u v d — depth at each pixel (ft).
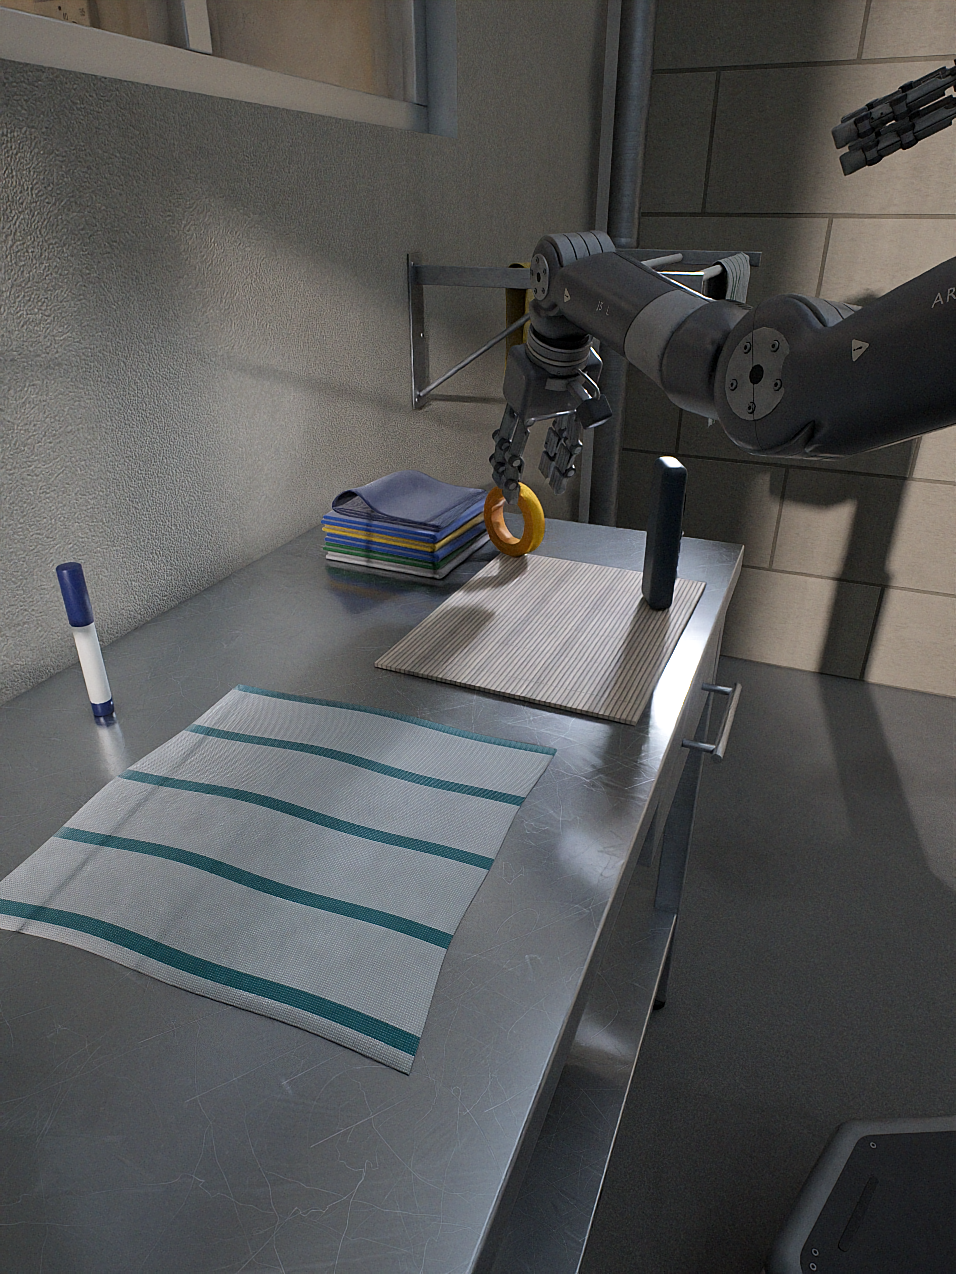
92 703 2.336
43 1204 1.201
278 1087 1.363
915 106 2.715
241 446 3.200
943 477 7.143
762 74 6.422
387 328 4.059
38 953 1.605
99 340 2.502
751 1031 4.684
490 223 4.952
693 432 7.772
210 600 3.052
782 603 8.151
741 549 3.543
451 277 4.129
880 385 1.444
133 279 2.579
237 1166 1.250
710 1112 4.262
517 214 5.308
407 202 4.021
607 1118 3.418
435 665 2.595
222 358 3.014
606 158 6.831
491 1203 1.206
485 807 1.999
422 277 4.185
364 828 1.931
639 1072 4.457
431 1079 1.377
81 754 2.189
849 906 5.530
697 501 8.037
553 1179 3.202
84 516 2.567
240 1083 1.369
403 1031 1.454
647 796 2.046
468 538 3.377
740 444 1.743
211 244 2.861
